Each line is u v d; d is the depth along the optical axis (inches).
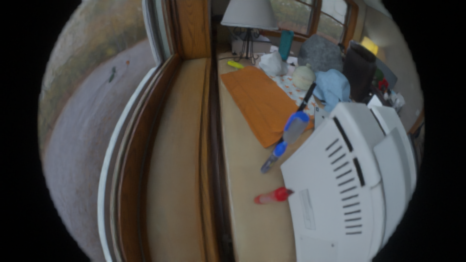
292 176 7.33
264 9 11.44
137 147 7.94
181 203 6.78
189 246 4.86
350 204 2.30
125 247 2.49
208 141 10.92
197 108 12.15
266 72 19.31
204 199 7.30
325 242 2.64
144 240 4.36
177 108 12.17
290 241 5.59
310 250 3.35
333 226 2.73
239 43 30.33
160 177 7.78
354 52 27.69
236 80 17.12
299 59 22.25
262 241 5.90
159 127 10.63
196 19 14.37
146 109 9.75
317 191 4.60
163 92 13.59
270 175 9.21
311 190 5.11
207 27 16.08
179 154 9.07
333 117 3.83
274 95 15.18
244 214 7.35
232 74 18.18
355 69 31.63
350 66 34.52
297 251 4.54
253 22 12.58
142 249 3.81
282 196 3.94
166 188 7.32
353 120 2.85
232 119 12.74
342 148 3.34
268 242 5.80
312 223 4.27
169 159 8.75
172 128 10.59
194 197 7.14
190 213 6.41
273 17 12.86
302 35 54.23
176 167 8.39
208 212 6.74
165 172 8.07
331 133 3.99
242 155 10.33
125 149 6.77
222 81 17.11
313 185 5.01
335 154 3.72
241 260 4.92
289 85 17.13
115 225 3.14
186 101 12.82
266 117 12.82
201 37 17.28
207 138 10.41
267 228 6.56
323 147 4.51
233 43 30.84
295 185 6.84
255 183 8.84
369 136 2.38
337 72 12.84
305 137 11.43
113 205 3.92
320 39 14.73
